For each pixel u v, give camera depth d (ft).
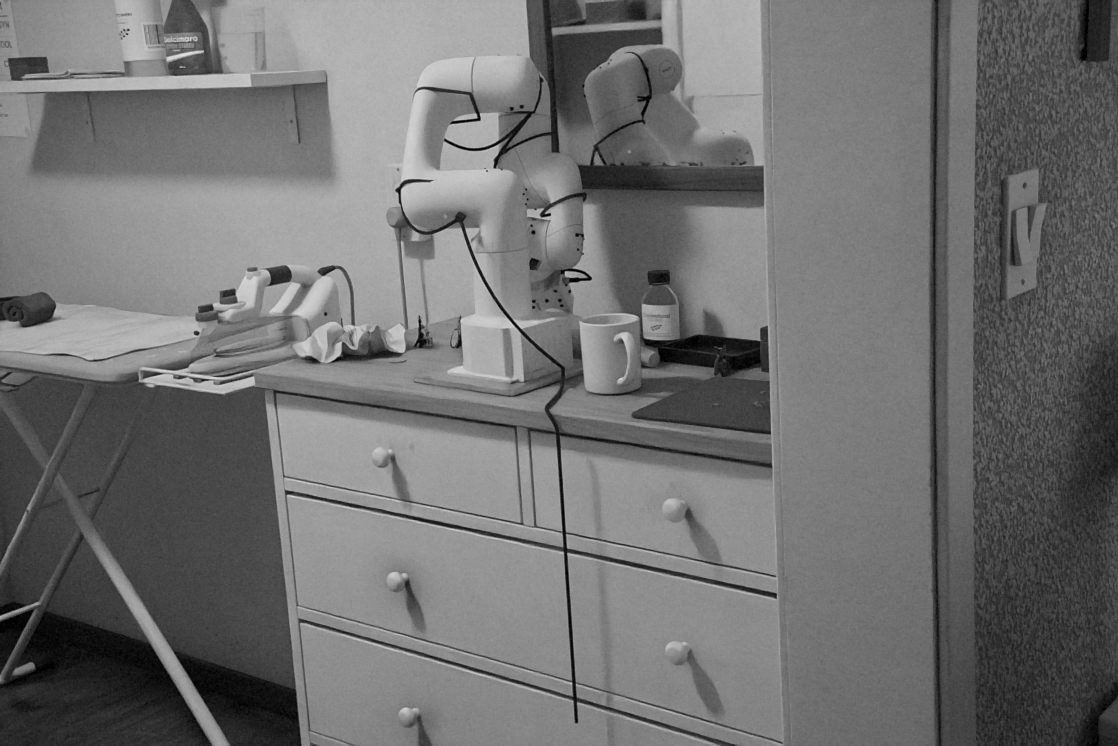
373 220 8.528
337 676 7.340
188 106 9.329
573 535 6.146
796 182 4.276
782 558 4.618
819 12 4.117
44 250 10.680
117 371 7.769
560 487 5.991
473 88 6.736
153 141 9.627
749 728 5.779
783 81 4.231
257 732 9.871
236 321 7.668
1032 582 4.915
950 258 4.067
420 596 6.825
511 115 6.996
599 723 6.283
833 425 4.379
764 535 5.526
